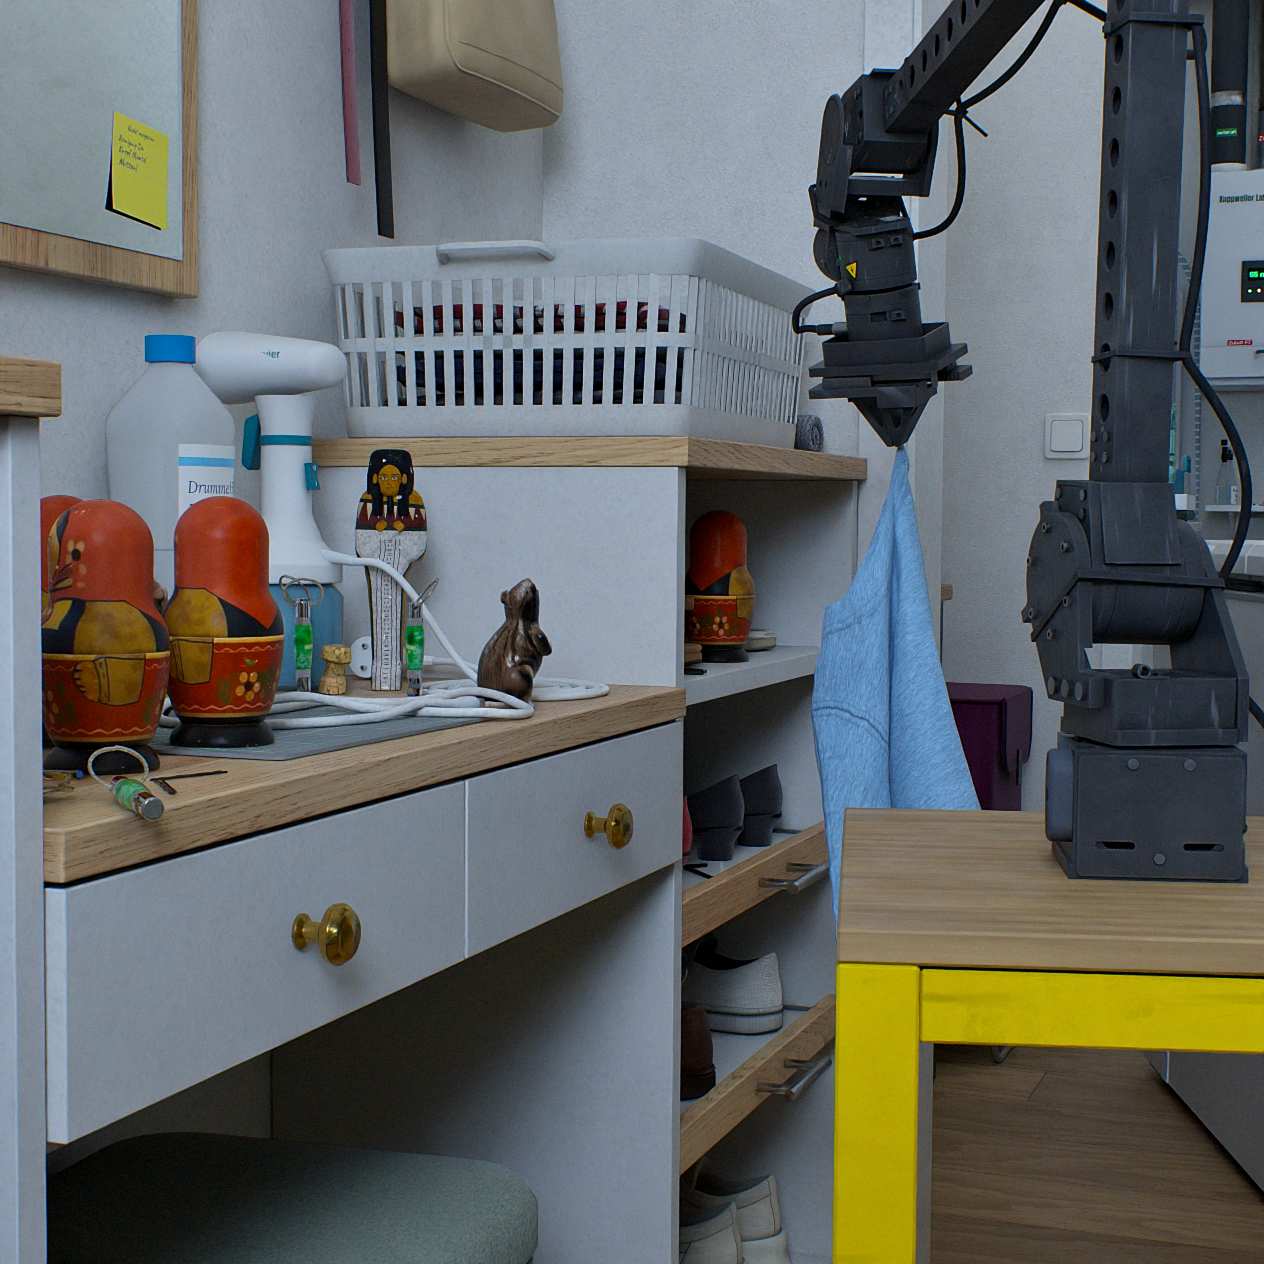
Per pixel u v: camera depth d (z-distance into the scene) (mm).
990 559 3777
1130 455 1124
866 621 1634
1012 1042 938
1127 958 929
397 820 1272
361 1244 1373
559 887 1522
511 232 2400
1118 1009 933
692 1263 2195
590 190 2462
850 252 1581
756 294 2003
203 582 1253
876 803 1623
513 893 1443
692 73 2412
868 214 1627
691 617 2072
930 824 1265
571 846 1542
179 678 1255
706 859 2176
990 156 3740
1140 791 1068
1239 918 973
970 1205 2780
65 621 1140
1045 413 3730
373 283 2003
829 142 1573
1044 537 1150
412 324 1880
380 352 2011
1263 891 1045
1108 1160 2980
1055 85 3695
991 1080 3400
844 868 1104
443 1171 1527
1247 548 2877
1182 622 1127
